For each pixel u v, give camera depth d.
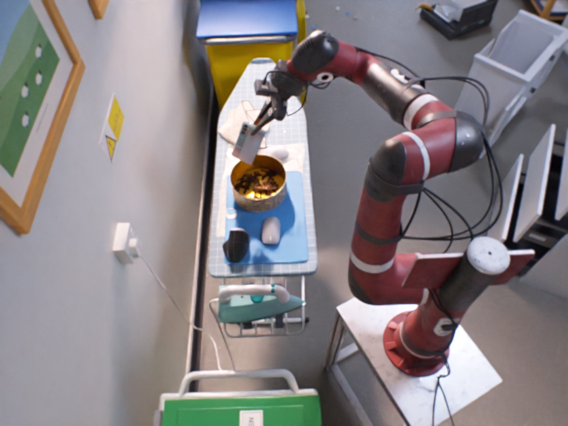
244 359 2.125
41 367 0.807
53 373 0.848
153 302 1.523
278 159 1.637
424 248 2.436
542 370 2.054
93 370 1.027
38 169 0.798
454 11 3.384
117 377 1.171
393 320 1.387
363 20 3.639
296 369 2.092
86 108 1.046
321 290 2.314
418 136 0.819
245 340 2.176
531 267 2.208
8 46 0.727
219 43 1.934
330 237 2.491
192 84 2.362
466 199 2.612
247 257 1.423
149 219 1.516
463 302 0.959
